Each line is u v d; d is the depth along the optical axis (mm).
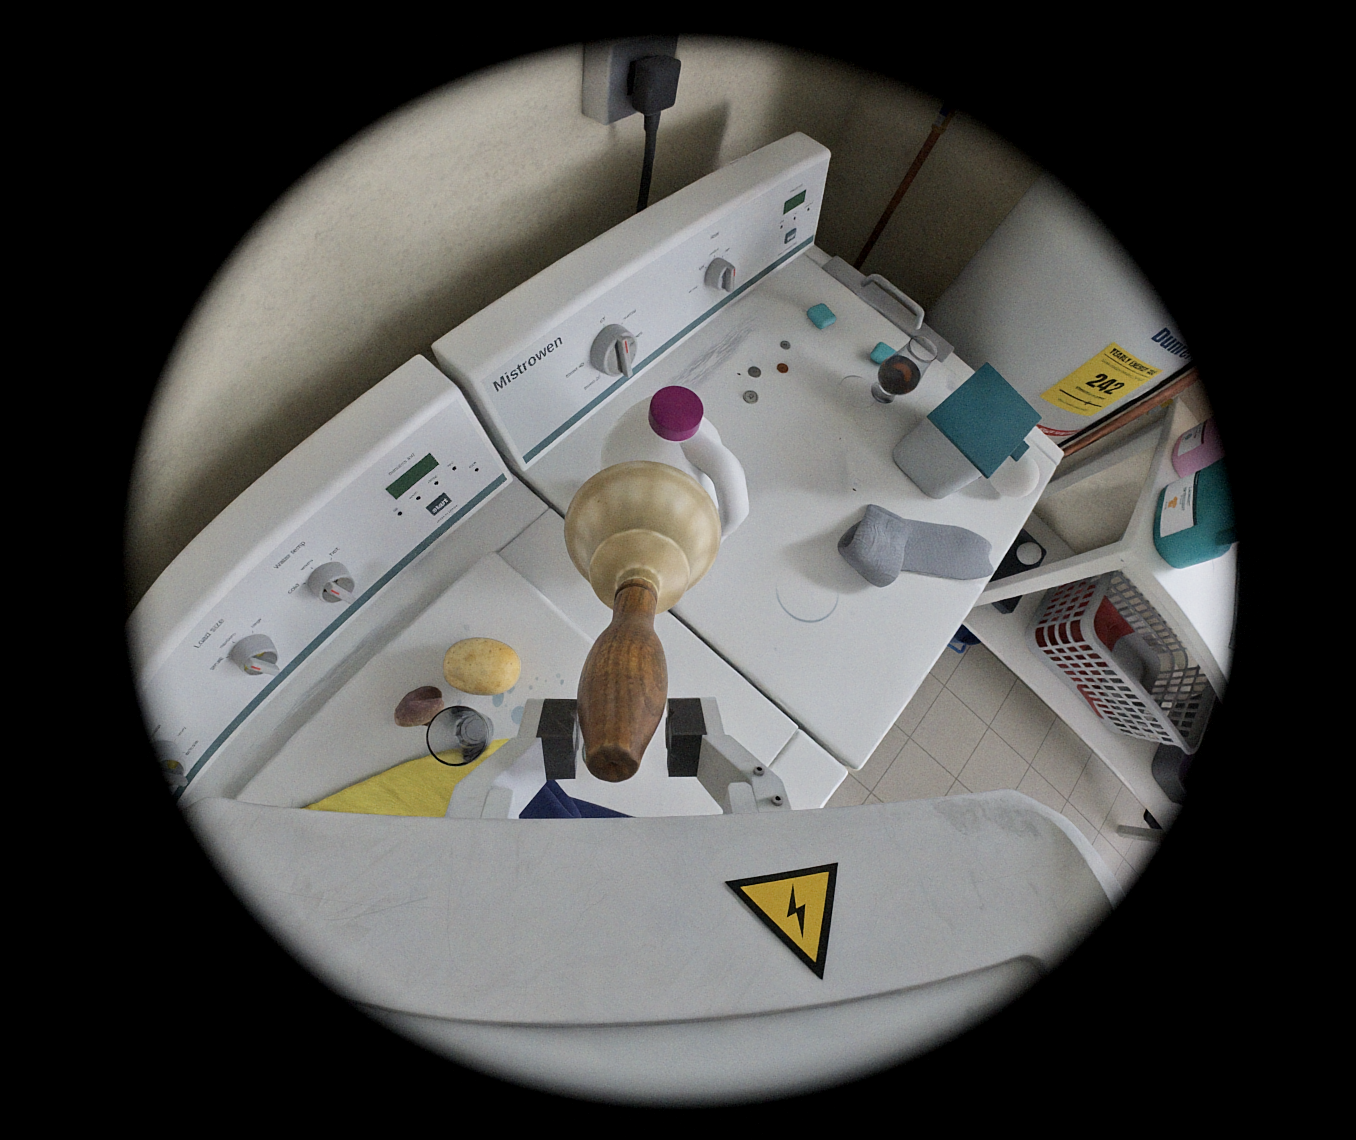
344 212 410
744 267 703
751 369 717
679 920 76
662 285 595
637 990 66
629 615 160
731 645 608
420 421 457
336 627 533
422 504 526
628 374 608
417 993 61
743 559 640
